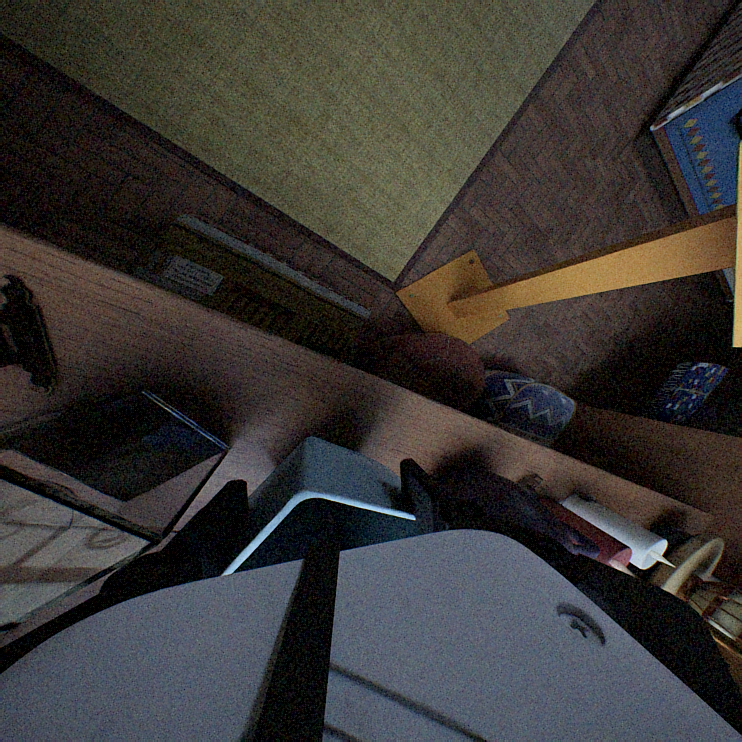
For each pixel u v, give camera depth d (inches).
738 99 31.03
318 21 22.45
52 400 4.52
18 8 16.92
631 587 2.05
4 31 16.97
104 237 21.55
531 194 35.54
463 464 9.00
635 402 63.25
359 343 32.48
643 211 44.84
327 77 23.75
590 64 33.33
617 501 14.82
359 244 28.91
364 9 23.35
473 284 35.66
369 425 7.10
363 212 28.12
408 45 25.34
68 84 18.49
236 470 6.08
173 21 19.47
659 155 39.88
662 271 14.96
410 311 33.28
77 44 18.17
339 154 25.79
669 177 42.11
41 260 4.01
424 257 32.38
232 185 23.41
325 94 24.04
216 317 5.07
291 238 26.51
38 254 3.98
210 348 5.18
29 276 4.01
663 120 35.25
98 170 20.34
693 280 57.18
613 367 55.24
